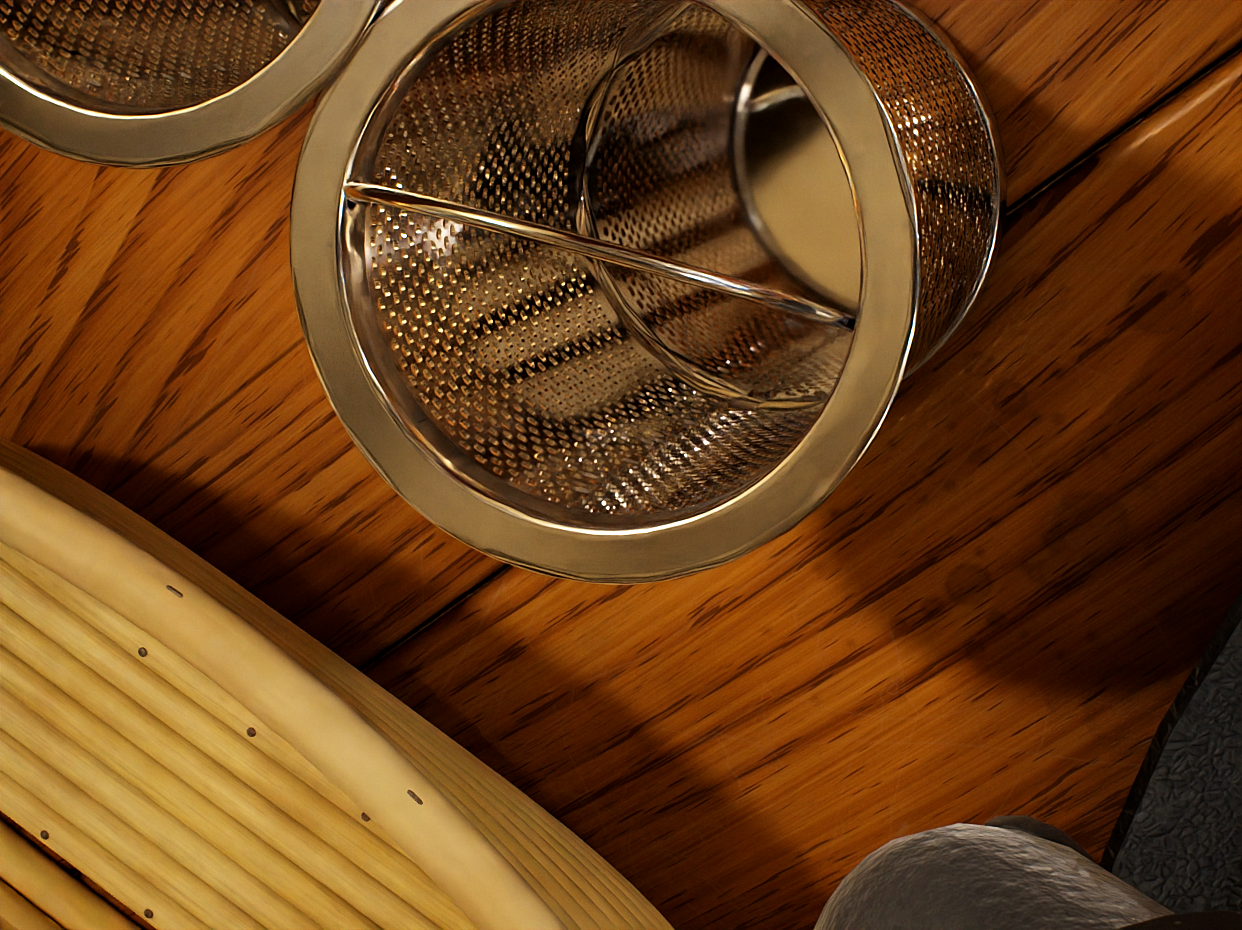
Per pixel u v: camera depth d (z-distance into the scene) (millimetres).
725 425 379
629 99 397
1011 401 388
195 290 431
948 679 401
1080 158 384
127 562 348
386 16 302
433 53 308
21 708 453
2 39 327
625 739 422
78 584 350
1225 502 380
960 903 149
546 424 349
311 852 437
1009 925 146
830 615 405
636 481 338
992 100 379
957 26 378
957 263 348
